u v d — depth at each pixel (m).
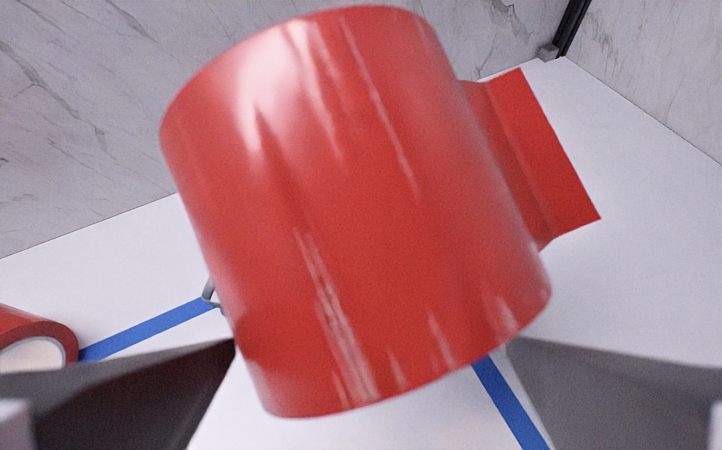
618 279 0.342
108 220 0.422
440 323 0.068
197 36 0.314
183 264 0.383
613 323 0.320
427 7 0.391
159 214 0.422
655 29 0.415
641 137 0.438
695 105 0.408
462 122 0.084
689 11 0.379
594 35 0.483
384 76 0.075
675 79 0.416
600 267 0.350
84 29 0.276
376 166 0.070
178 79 0.336
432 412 0.292
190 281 0.371
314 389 0.072
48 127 0.319
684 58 0.400
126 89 0.323
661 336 0.312
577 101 0.480
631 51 0.448
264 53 0.072
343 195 0.069
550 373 0.073
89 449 0.051
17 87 0.286
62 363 0.312
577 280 0.344
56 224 0.400
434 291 0.069
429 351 0.067
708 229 0.365
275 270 0.073
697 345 0.306
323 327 0.070
